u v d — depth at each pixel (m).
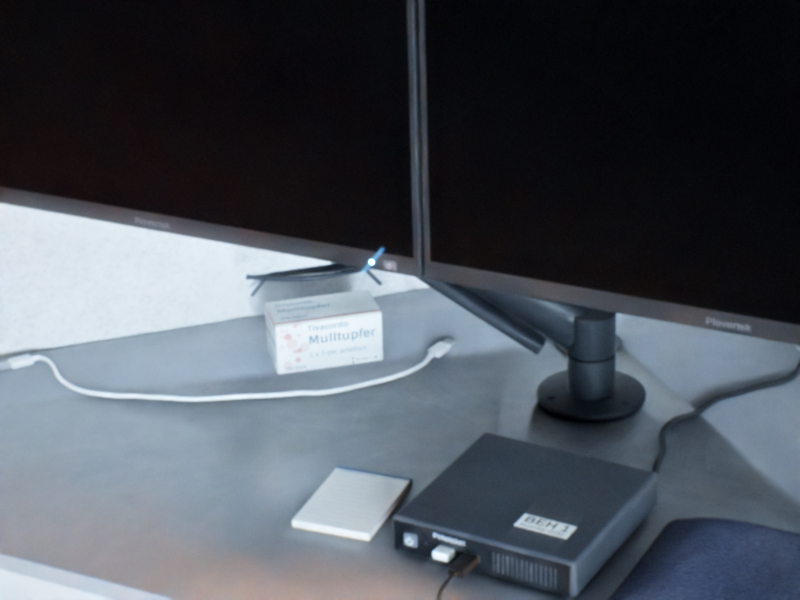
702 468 1.989
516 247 1.777
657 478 1.907
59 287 2.245
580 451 2.026
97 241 2.238
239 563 1.857
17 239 2.209
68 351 2.258
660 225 1.708
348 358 2.207
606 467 1.917
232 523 1.920
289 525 1.914
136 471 2.013
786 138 1.629
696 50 1.635
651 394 2.130
